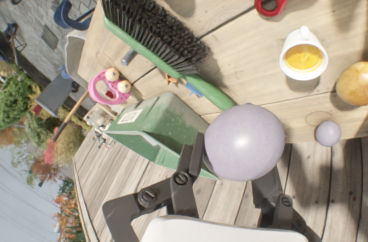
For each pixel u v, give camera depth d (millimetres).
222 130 108
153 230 60
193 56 278
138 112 511
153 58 290
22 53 3629
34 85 4460
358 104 187
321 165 401
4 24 2482
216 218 518
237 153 98
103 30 352
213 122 123
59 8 541
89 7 1332
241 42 261
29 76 4271
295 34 191
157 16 265
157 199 83
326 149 417
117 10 210
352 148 356
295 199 393
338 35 179
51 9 1331
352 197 281
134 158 1293
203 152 115
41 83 4205
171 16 259
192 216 75
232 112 113
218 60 312
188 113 484
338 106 276
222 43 277
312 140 405
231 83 351
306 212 346
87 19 656
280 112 365
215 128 114
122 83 488
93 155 2506
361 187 278
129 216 71
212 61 320
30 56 3433
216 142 108
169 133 419
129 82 509
